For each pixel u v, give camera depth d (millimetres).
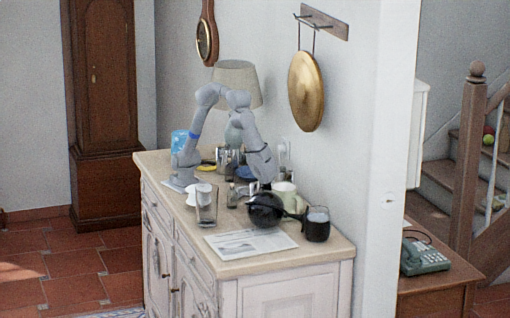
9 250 5377
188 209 3520
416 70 5593
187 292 3556
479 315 4770
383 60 2980
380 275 3280
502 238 4972
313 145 3534
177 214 3478
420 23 5490
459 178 4769
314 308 3291
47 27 5399
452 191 5373
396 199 3190
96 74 5348
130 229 5674
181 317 3659
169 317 3856
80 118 5448
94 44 5283
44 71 5482
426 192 5705
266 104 3963
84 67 5326
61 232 5616
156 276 3965
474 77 4572
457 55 5664
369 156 3099
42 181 5713
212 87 3390
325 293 3286
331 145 3378
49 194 5759
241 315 3194
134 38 5581
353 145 3205
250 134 3275
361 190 3185
